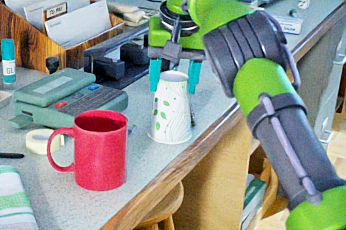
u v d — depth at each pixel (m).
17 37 1.332
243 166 1.871
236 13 0.648
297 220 0.522
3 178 0.892
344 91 3.078
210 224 2.006
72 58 1.328
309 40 1.678
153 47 0.975
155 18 0.984
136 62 1.367
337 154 2.719
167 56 0.899
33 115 1.085
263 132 0.582
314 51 2.105
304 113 0.599
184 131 1.067
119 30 1.491
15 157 0.987
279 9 1.941
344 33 2.314
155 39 0.964
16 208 0.831
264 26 0.614
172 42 0.897
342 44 2.332
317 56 2.107
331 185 0.528
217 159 1.904
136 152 1.029
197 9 0.710
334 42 2.165
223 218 1.974
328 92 2.301
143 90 1.276
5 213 0.820
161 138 1.064
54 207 0.868
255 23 0.619
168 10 0.952
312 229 0.509
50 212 0.856
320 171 0.541
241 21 0.629
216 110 1.204
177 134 1.061
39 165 0.973
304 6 1.960
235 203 1.932
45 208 0.865
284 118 0.573
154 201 0.942
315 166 0.544
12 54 1.213
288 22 1.689
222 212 1.967
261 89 0.591
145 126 1.122
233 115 1.207
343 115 3.111
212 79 1.355
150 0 1.940
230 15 0.646
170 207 1.434
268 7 1.956
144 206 0.911
